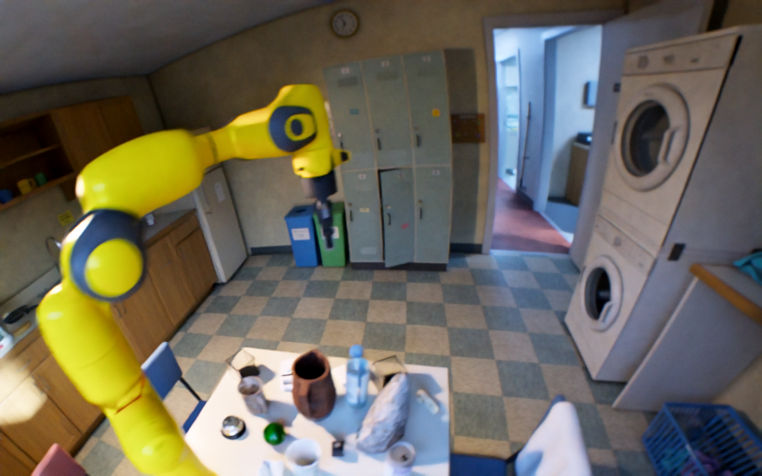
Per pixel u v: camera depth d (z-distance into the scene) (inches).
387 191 84.04
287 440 32.40
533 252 86.48
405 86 65.18
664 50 15.47
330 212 22.78
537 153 98.17
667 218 22.57
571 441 17.00
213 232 119.01
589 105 79.55
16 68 53.80
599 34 58.79
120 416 21.13
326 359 30.89
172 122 121.54
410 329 78.90
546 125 85.03
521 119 106.69
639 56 19.69
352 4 65.24
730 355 18.97
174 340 108.77
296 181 116.72
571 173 102.37
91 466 72.47
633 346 34.97
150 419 19.96
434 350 70.23
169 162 15.09
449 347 69.15
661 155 20.06
